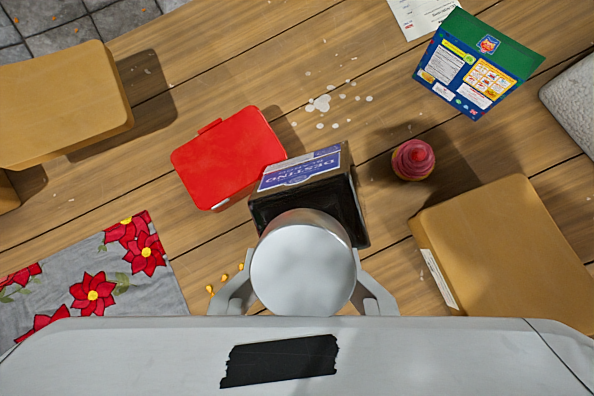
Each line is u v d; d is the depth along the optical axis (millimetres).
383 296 139
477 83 473
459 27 437
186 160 512
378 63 576
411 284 515
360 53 581
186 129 586
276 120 575
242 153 507
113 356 111
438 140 547
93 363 110
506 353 110
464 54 447
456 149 542
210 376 105
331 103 572
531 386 103
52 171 593
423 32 576
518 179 439
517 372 105
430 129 560
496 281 422
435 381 103
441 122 551
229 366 107
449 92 530
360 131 560
